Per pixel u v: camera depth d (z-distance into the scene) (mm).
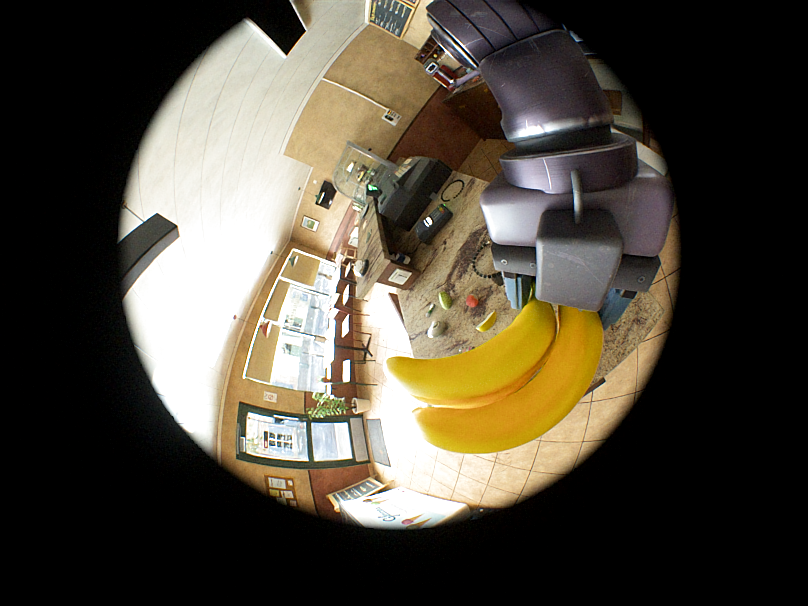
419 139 1770
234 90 316
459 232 561
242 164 880
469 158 2014
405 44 898
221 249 1004
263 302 2465
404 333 1966
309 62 691
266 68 388
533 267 67
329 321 3269
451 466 532
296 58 525
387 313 2511
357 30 659
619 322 91
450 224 619
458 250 536
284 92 774
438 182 740
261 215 1779
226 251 1110
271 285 2865
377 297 3038
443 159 1984
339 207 4047
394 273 619
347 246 4824
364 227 989
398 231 1023
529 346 67
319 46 578
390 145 1765
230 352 1301
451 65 1053
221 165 624
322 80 1061
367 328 2921
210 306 884
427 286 606
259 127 813
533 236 58
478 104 1114
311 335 2742
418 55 919
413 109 1512
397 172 920
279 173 1772
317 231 4307
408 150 1841
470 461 483
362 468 940
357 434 1501
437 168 695
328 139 1555
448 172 716
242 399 967
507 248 75
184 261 493
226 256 1129
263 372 1547
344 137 1589
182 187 338
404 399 1423
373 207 996
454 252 549
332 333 2273
